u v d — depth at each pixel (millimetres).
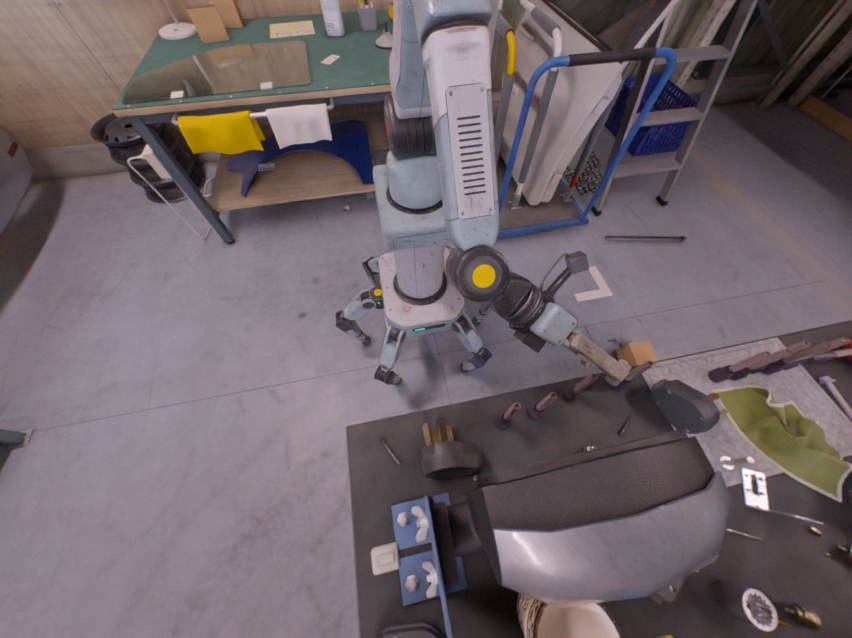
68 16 1554
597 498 251
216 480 1212
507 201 1876
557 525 245
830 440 493
